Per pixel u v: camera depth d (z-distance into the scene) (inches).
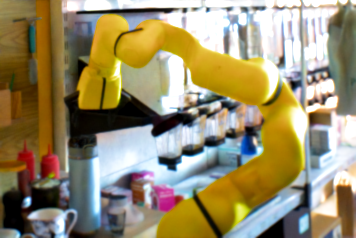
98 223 58.74
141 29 50.35
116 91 54.26
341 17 99.45
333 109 126.84
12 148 73.70
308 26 109.61
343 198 135.05
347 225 134.60
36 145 77.02
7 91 68.97
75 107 55.13
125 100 56.04
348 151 120.20
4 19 73.46
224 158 112.35
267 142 45.12
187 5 106.27
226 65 46.78
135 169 91.77
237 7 85.32
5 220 58.62
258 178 46.43
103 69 51.82
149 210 65.76
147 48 48.78
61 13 79.67
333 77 100.58
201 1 110.41
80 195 57.91
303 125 46.91
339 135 126.61
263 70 46.48
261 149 109.85
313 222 120.38
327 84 166.12
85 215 57.83
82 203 57.86
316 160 108.10
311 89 155.67
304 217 106.47
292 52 102.79
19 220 58.64
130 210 62.61
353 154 117.96
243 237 77.55
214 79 46.83
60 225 54.75
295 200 92.47
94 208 58.28
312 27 111.66
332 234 118.21
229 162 111.81
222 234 45.20
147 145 94.64
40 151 79.07
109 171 86.64
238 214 45.26
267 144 45.14
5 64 73.31
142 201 83.72
